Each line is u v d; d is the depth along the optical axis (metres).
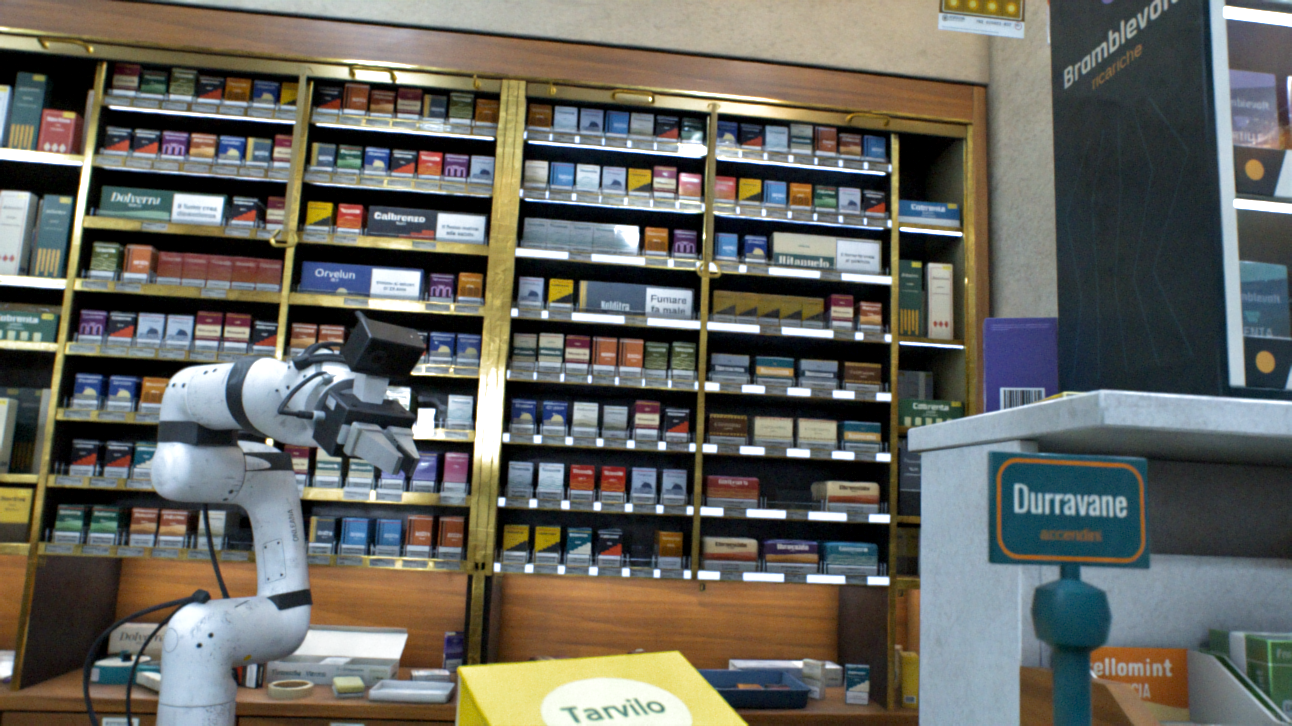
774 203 2.078
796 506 2.200
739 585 2.291
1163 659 0.561
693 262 2.010
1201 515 0.706
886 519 1.983
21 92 1.921
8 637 2.073
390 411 0.848
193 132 2.049
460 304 1.934
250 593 2.149
